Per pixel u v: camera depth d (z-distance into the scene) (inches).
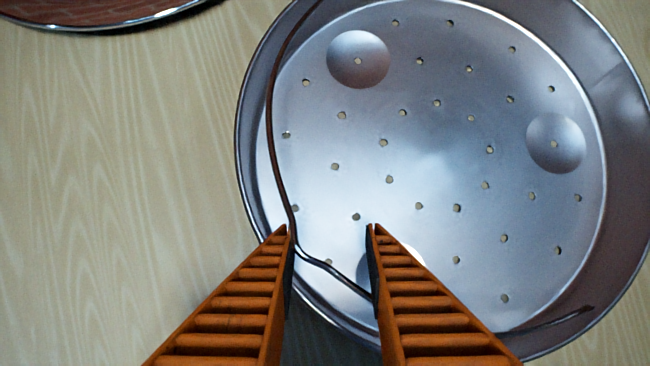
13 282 8.88
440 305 4.92
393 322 4.48
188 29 10.22
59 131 9.59
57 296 8.86
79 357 8.63
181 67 10.01
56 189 9.32
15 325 8.70
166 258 9.12
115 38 10.11
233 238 9.26
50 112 9.68
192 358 3.98
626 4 10.88
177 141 9.65
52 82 9.83
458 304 4.78
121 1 9.55
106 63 9.97
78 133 9.60
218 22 10.28
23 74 9.85
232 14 10.34
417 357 3.96
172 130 9.69
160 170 9.50
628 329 9.15
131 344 8.73
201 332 4.70
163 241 9.19
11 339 8.64
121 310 8.86
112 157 9.52
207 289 9.02
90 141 9.57
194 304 8.95
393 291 5.28
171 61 10.03
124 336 8.76
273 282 5.33
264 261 5.97
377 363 8.85
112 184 9.39
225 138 9.70
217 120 9.78
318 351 8.85
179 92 9.88
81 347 8.68
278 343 4.99
